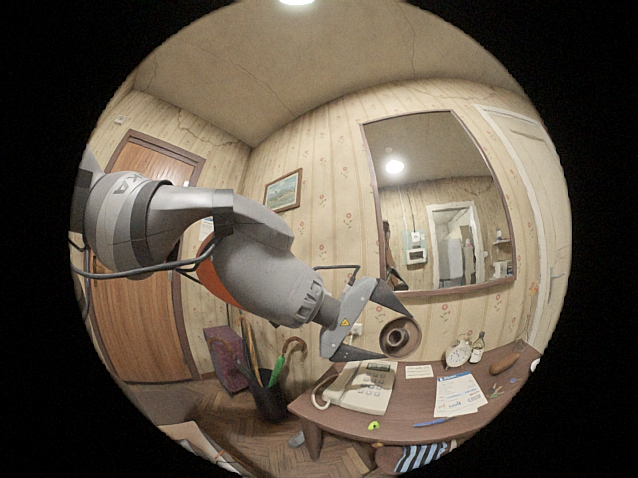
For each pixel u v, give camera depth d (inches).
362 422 4.99
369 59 16.72
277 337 28.43
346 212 24.95
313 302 6.44
